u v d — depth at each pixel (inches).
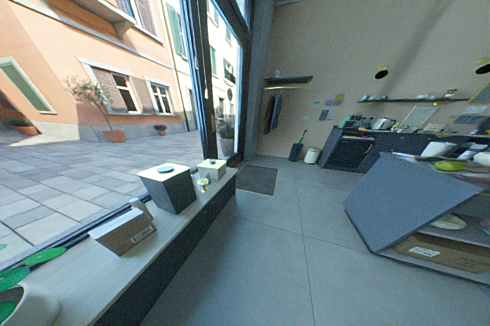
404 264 29.67
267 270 27.68
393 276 27.30
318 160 96.21
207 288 24.50
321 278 26.58
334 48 65.13
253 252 31.30
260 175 73.02
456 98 61.32
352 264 29.34
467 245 25.00
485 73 52.26
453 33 52.35
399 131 62.74
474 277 24.98
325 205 49.30
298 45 68.72
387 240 27.31
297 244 33.63
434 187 21.78
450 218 23.53
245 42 54.06
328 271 27.84
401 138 62.93
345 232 37.67
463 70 56.41
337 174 77.85
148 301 19.19
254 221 40.66
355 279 26.58
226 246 32.55
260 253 31.11
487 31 49.82
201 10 29.18
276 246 32.93
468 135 57.37
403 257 28.27
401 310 22.40
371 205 33.70
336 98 74.86
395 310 22.38
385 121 67.13
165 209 24.46
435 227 23.64
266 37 63.66
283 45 70.61
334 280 26.31
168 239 19.27
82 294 13.17
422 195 23.18
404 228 24.70
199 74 32.70
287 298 23.47
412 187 25.13
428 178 22.94
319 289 24.84
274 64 76.39
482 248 24.49
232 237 35.03
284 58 73.45
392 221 27.28
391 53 60.20
